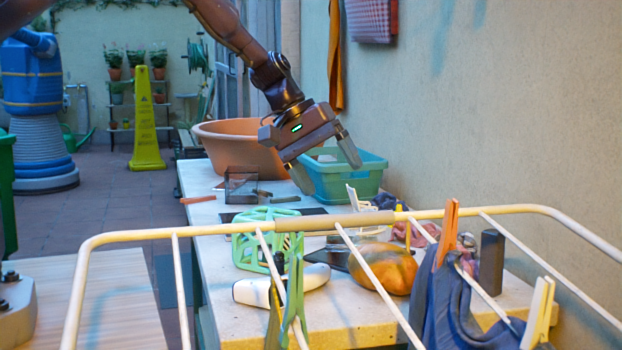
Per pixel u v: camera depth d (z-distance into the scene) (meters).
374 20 1.522
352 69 1.849
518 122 1.027
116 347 0.766
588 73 0.858
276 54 0.949
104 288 0.945
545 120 0.957
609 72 0.819
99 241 0.672
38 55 4.703
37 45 4.558
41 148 4.860
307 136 0.940
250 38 0.921
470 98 1.177
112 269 1.022
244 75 3.944
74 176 5.041
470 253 1.092
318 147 1.647
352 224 0.738
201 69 7.123
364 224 0.742
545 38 0.946
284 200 1.493
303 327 0.540
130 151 6.639
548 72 0.943
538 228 0.989
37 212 4.362
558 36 0.916
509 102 1.050
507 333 0.555
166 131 7.219
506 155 1.067
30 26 6.681
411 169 1.464
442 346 0.637
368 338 0.868
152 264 3.366
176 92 7.156
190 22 7.036
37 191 4.821
